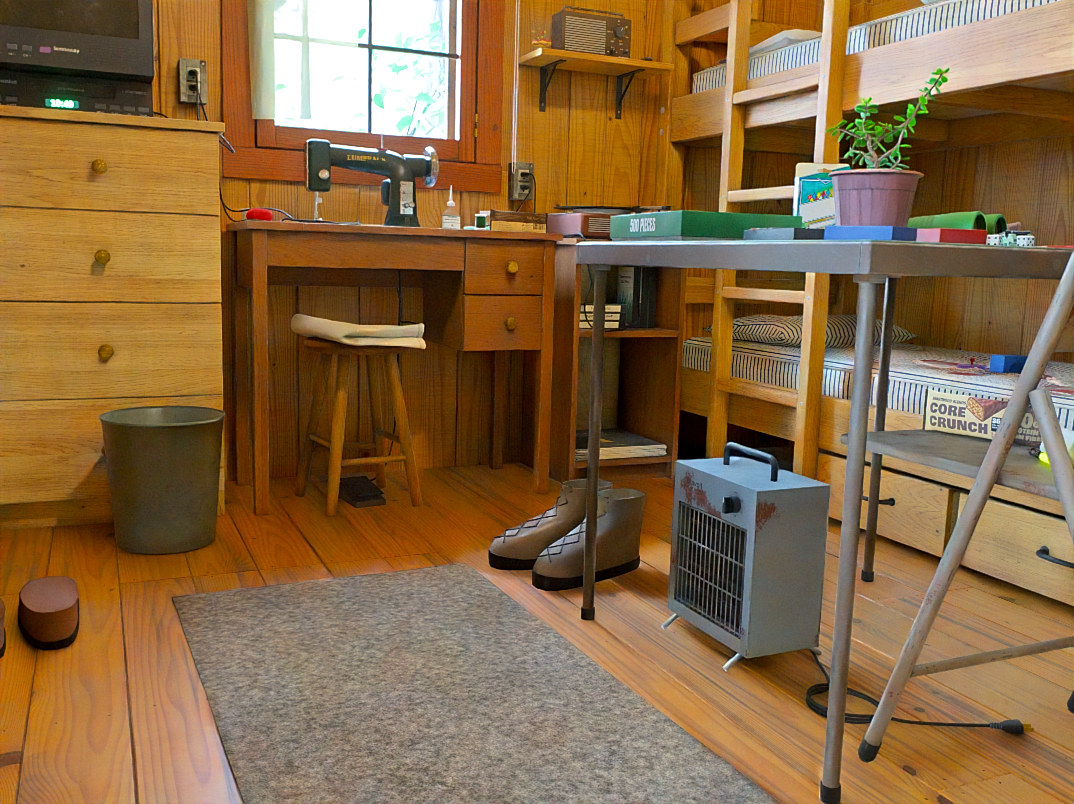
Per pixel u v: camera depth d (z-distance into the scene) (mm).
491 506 2719
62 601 1706
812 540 1664
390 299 3053
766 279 3568
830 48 2491
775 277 3629
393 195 2748
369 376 2767
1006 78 2077
